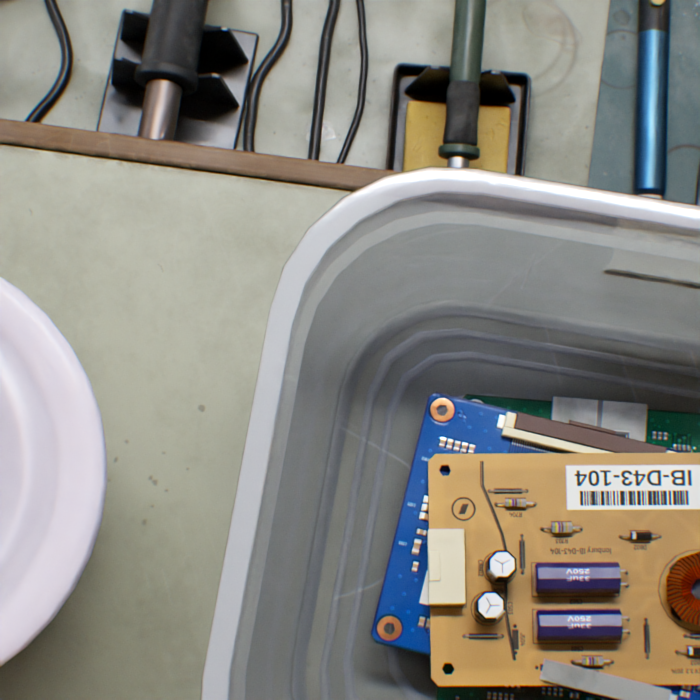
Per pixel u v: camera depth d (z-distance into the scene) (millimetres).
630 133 1295
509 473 541
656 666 531
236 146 1290
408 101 1296
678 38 1305
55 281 569
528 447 546
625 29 1305
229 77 1294
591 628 525
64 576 485
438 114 1280
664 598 534
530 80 1286
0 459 490
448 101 1233
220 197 573
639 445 544
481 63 1240
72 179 574
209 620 554
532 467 542
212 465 561
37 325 494
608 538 538
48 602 484
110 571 556
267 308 568
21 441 490
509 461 542
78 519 487
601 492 540
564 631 525
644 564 536
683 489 541
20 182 573
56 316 567
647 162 1272
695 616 527
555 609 534
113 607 555
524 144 1279
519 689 545
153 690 551
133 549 557
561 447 543
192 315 568
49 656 553
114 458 561
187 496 560
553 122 1298
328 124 1297
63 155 575
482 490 540
